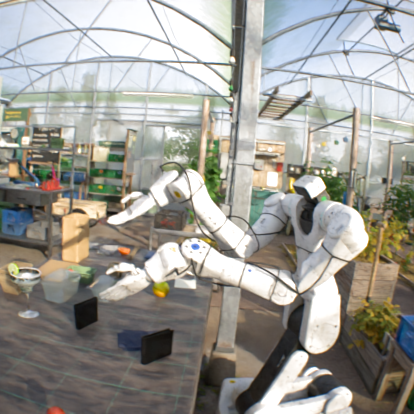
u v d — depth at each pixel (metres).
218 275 1.074
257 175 7.758
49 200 4.054
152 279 1.081
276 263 5.060
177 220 3.696
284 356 1.230
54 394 0.721
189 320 1.268
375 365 1.887
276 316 3.174
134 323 1.195
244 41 1.857
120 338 1.067
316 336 1.176
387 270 2.566
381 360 1.824
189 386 0.845
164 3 3.744
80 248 1.829
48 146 6.107
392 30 3.857
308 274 1.000
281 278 1.024
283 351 1.252
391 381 1.829
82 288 1.459
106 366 0.895
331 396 1.261
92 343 1.011
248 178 1.896
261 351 2.498
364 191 7.183
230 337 2.005
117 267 1.068
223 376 2.000
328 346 1.199
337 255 0.962
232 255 1.286
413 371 1.454
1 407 0.614
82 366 0.873
